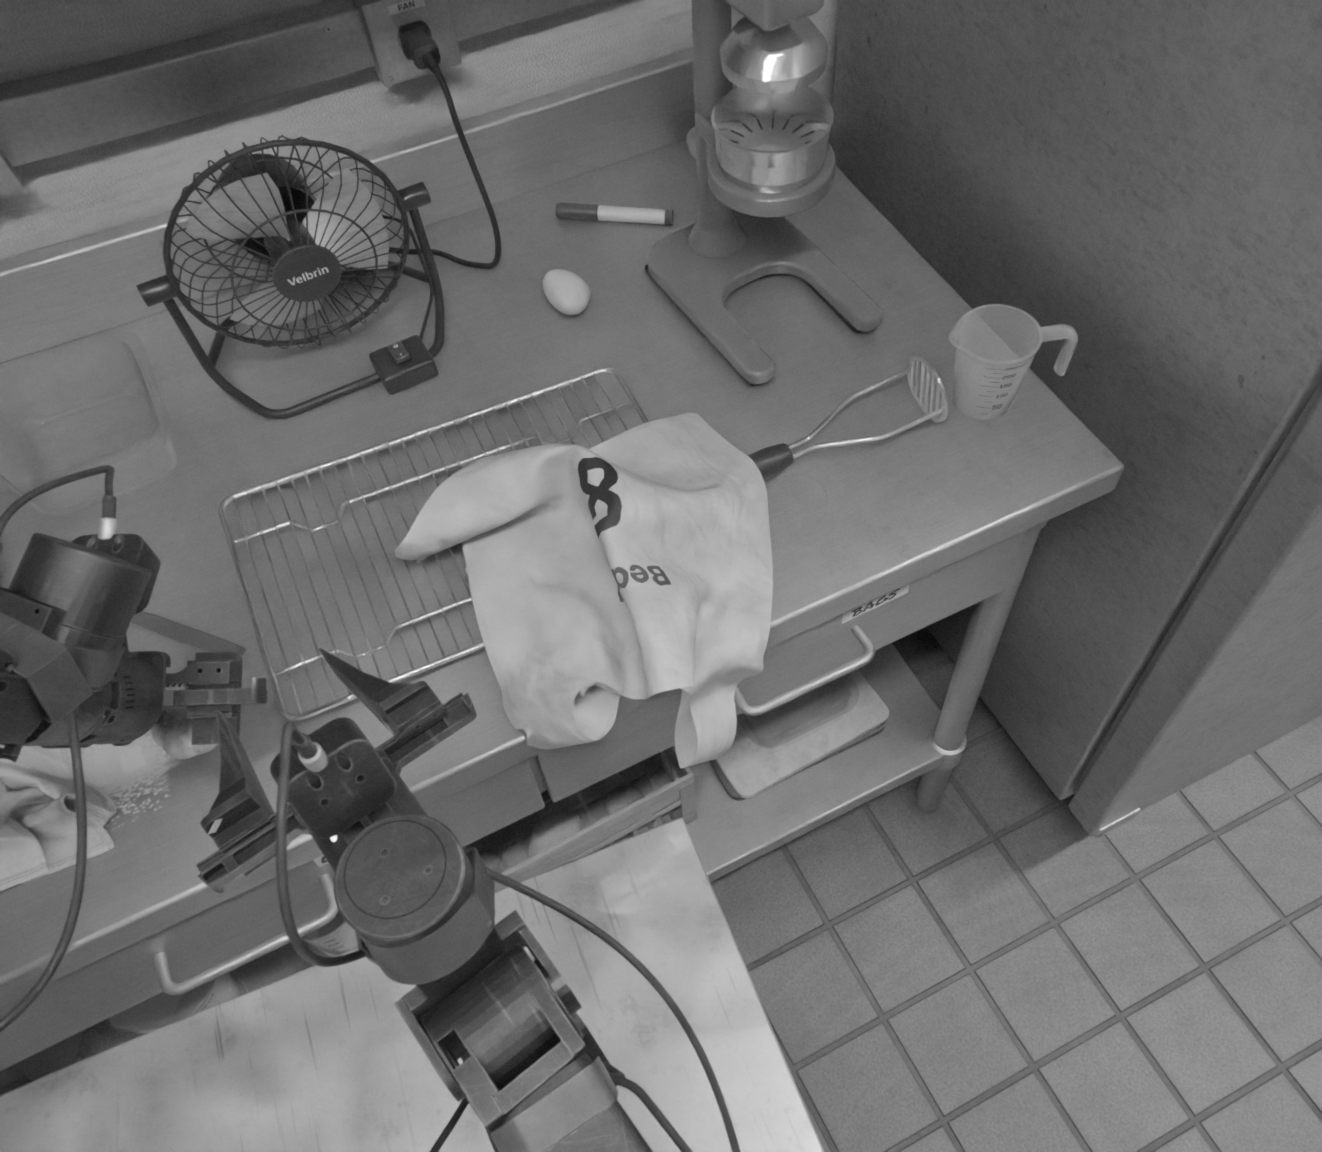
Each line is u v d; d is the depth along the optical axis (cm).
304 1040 83.5
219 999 138.9
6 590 62.3
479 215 134.5
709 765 165.6
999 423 114.0
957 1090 162.8
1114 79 102.6
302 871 97.6
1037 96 112.5
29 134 107.0
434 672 99.8
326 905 104.4
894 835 183.8
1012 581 128.4
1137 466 121.5
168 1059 83.2
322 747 57.4
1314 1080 162.6
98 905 89.2
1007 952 173.2
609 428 115.3
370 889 55.1
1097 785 158.5
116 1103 81.7
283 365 121.5
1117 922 175.3
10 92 104.9
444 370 120.5
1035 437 112.8
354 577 105.8
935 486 109.8
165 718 74.2
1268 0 86.2
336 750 57.0
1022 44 111.5
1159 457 117.7
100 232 118.8
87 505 111.5
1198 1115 160.6
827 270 123.6
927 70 127.0
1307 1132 159.1
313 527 109.3
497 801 104.8
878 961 172.9
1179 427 113.2
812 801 162.0
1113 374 118.9
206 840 91.9
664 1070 81.6
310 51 112.5
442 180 130.0
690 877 89.3
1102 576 135.9
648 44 132.3
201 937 98.0
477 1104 55.5
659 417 116.0
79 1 103.8
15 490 112.8
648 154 140.0
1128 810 164.3
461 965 56.2
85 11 104.6
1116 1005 168.7
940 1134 159.8
